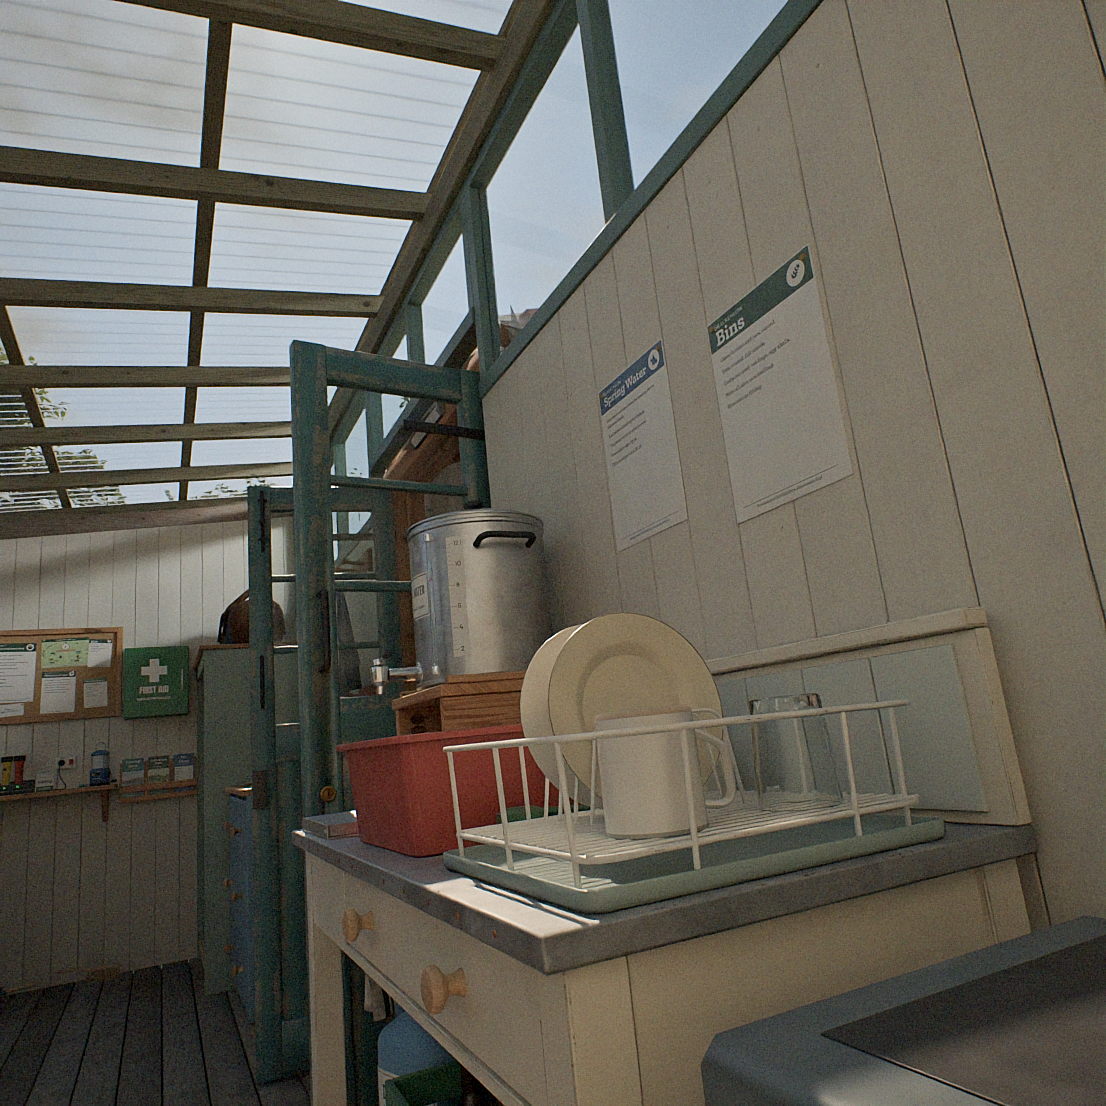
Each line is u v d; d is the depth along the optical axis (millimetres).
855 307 911
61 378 2901
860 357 904
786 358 1008
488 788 934
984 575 765
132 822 4098
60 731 4060
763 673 991
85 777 4058
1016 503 737
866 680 838
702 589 1164
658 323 1274
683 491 1206
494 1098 1171
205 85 1860
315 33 1686
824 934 607
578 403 1517
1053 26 710
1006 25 750
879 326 880
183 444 3851
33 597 4151
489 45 1852
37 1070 2692
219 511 4668
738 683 1023
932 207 820
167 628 4388
